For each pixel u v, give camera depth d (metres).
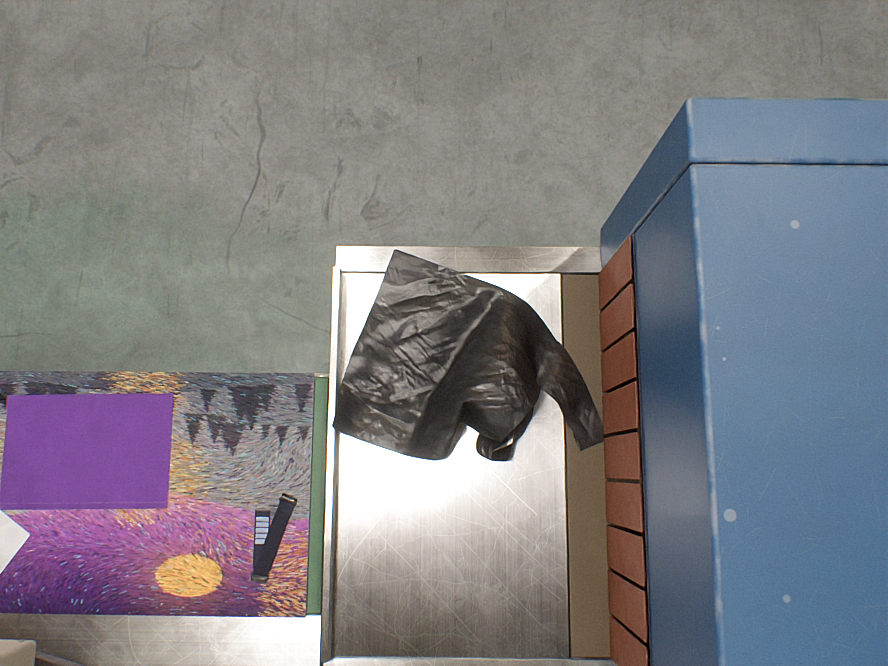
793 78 2.056
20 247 1.980
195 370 1.915
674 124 0.769
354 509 1.071
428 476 1.079
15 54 2.086
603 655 1.030
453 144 2.026
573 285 1.129
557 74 2.062
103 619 1.044
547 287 1.130
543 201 1.994
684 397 0.733
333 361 1.079
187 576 1.053
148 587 1.050
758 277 0.697
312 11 2.103
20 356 1.925
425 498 1.074
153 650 1.036
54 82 2.069
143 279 1.961
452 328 1.109
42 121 2.047
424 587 1.051
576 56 2.072
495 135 2.030
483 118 2.039
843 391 0.677
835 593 0.644
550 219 1.984
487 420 1.021
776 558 0.650
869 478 0.662
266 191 2.004
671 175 0.779
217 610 1.044
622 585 0.955
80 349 1.928
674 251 0.768
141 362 1.920
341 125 2.038
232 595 1.048
